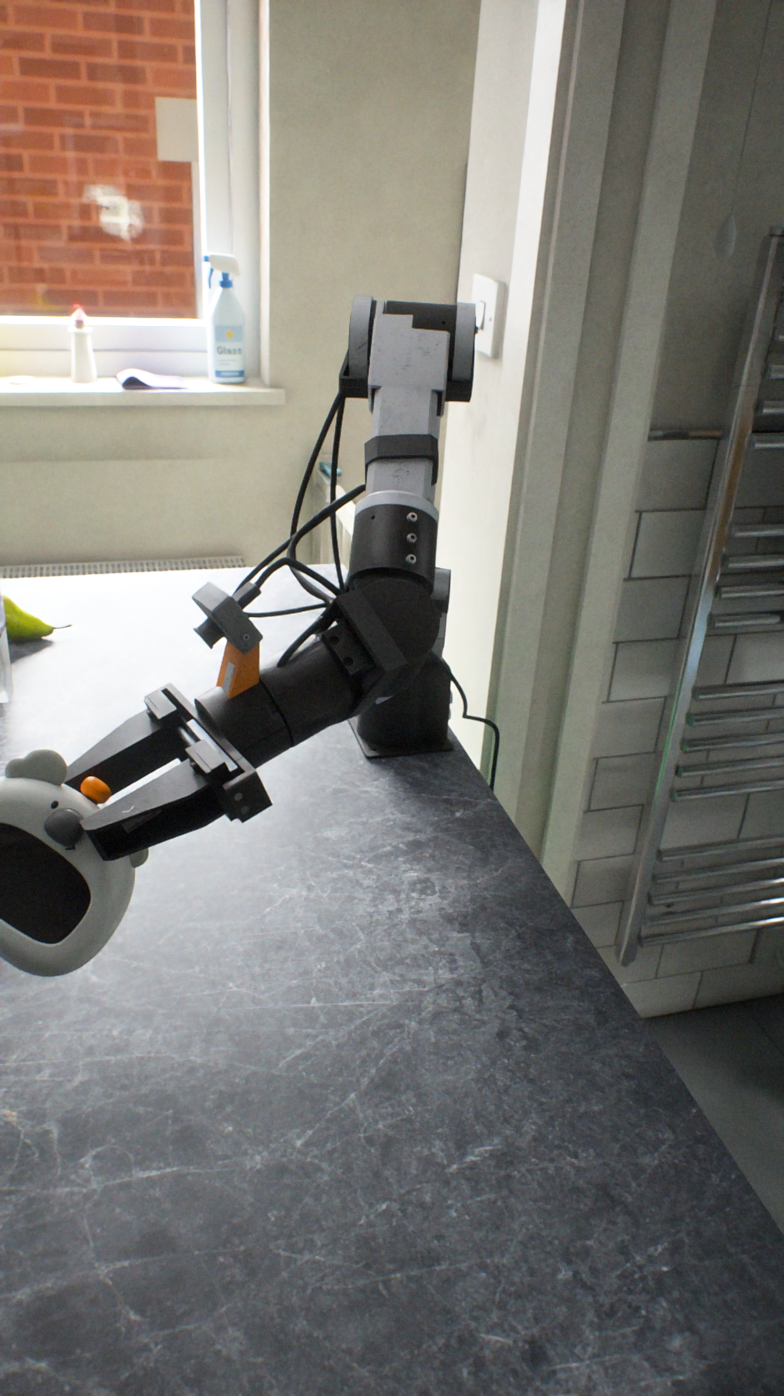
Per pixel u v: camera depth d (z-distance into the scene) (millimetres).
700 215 1251
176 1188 575
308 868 837
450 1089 647
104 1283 525
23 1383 481
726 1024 1942
